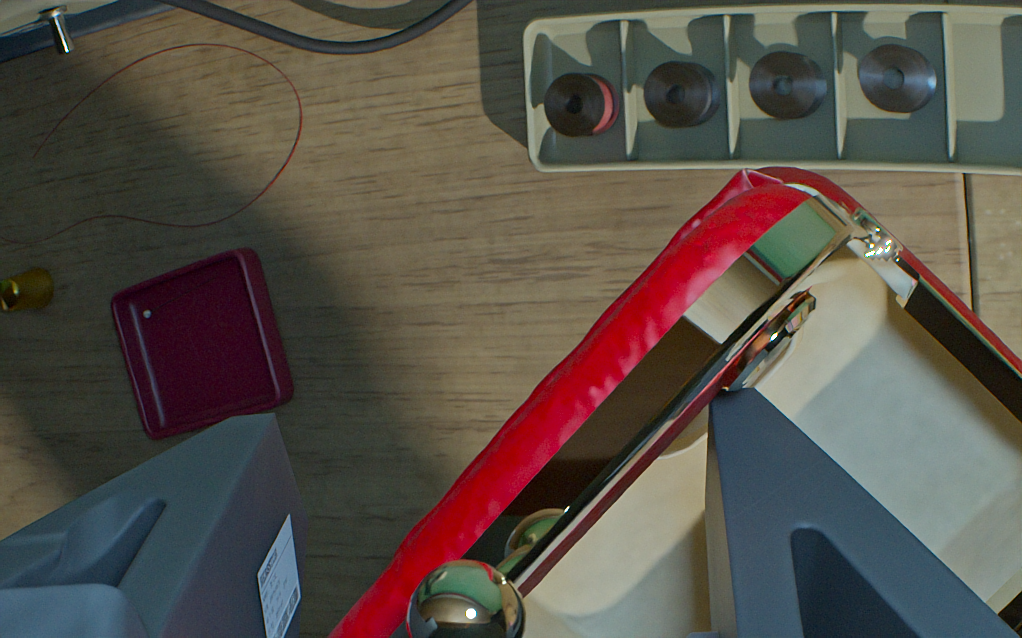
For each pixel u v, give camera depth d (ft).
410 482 1.651
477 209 1.500
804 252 0.320
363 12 1.477
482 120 1.462
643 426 0.328
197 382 1.732
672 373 0.324
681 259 0.324
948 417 0.548
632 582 0.584
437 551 0.353
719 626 0.415
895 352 0.537
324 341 1.640
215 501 0.357
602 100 1.346
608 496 0.388
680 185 1.393
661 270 0.326
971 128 1.239
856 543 0.372
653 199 1.411
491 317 1.535
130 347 1.736
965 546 0.557
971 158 1.247
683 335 0.321
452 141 1.485
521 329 1.525
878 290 0.526
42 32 1.647
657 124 1.373
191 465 0.381
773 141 1.328
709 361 0.321
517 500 0.341
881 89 1.224
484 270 1.520
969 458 0.556
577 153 1.421
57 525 0.351
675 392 0.324
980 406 0.546
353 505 1.697
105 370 1.805
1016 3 1.182
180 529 0.343
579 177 1.437
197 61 1.591
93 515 0.359
